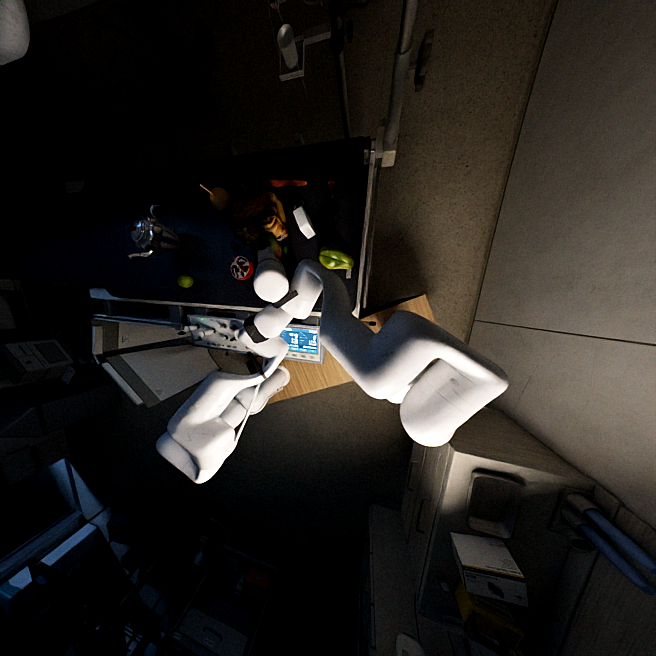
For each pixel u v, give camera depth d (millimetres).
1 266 1200
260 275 353
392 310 814
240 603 2768
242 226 638
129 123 1763
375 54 1223
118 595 3732
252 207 635
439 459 770
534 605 695
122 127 1789
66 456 2968
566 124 819
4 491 4029
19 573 2899
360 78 1264
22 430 1898
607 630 545
